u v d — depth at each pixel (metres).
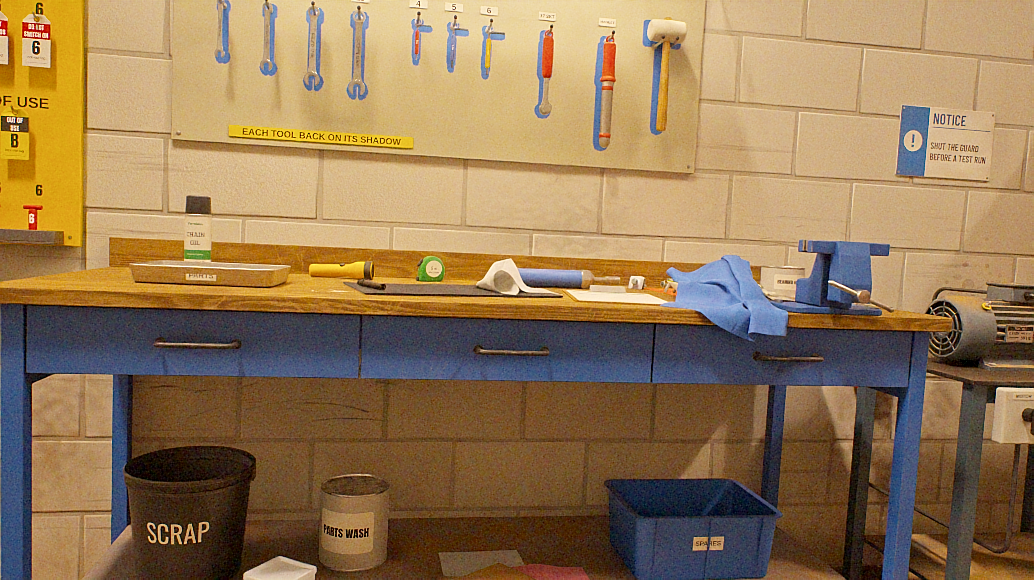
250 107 2.090
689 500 2.162
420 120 2.168
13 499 1.450
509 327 1.584
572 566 1.952
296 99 2.108
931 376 2.519
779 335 1.686
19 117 1.967
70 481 2.101
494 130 2.205
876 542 2.288
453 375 1.573
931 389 2.523
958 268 2.504
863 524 2.329
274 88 2.096
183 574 1.705
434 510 2.280
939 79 2.436
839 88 2.383
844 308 1.673
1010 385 1.878
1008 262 2.534
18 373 1.433
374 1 2.121
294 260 2.134
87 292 1.414
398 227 2.195
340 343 1.529
